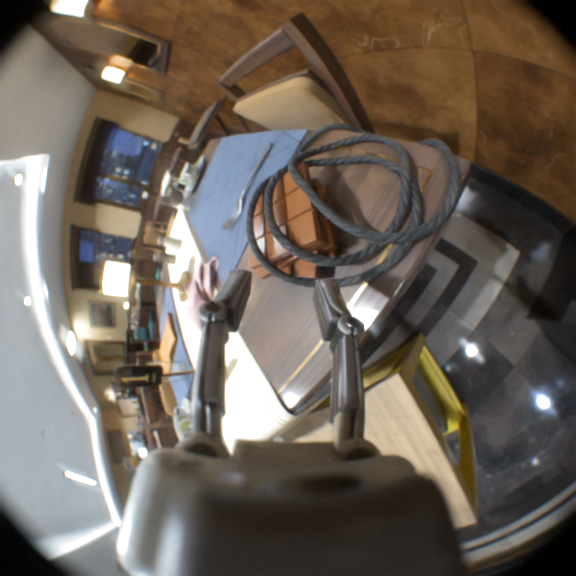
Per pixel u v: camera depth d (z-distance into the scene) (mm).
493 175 418
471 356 518
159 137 2054
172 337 532
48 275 1443
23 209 734
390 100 477
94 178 1714
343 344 65
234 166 382
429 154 122
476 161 448
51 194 1108
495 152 331
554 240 279
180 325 524
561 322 167
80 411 2422
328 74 196
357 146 176
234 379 288
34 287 1230
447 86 257
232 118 1485
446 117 376
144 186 2418
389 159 151
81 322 2637
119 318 3287
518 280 410
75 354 2588
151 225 2580
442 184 117
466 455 238
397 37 192
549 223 291
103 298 2827
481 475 296
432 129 484
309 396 197
